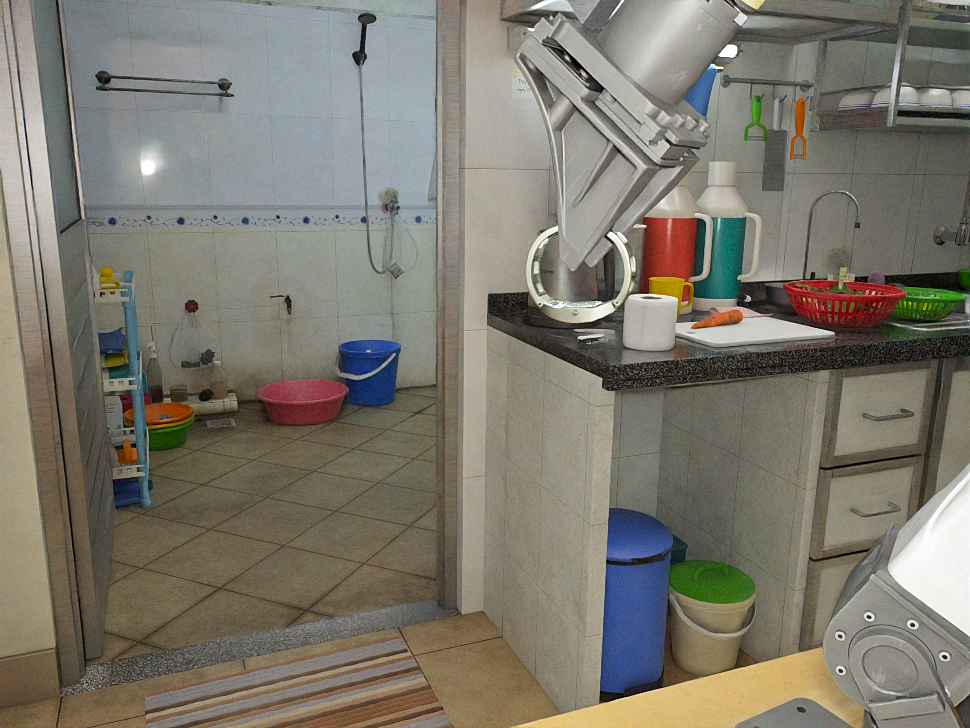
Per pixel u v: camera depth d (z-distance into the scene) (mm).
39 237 1756
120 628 2148
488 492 2144
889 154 2442
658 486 2385
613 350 1639
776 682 586
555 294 1862
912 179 2498
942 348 1832
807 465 1820
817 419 1793
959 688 380
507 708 1845
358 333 4394
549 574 1826
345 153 4159
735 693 573
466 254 2004
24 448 1734
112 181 3791
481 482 2163
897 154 2453
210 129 3898
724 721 544
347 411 4110
